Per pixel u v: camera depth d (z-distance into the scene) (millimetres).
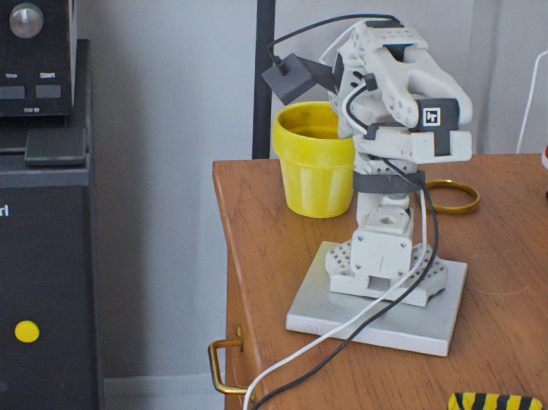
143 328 2042
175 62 1819
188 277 2006
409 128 912
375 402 891
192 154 1898
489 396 880
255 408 880
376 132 962
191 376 2098
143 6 1769
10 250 1339
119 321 2028
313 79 1022
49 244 1343
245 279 1054
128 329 2039
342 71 1027
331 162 1120
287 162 1145
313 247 1114
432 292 1003
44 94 1382
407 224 980
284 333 975
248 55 1831
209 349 1177
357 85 1040
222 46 1818
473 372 932
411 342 951
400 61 994
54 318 1391
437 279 1002
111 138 1864
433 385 914
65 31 1353
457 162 1307
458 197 1225
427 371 931
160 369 2088
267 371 919
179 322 2047
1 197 1306
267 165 1279
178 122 1868
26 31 1324
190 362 2090
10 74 1368
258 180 1244
